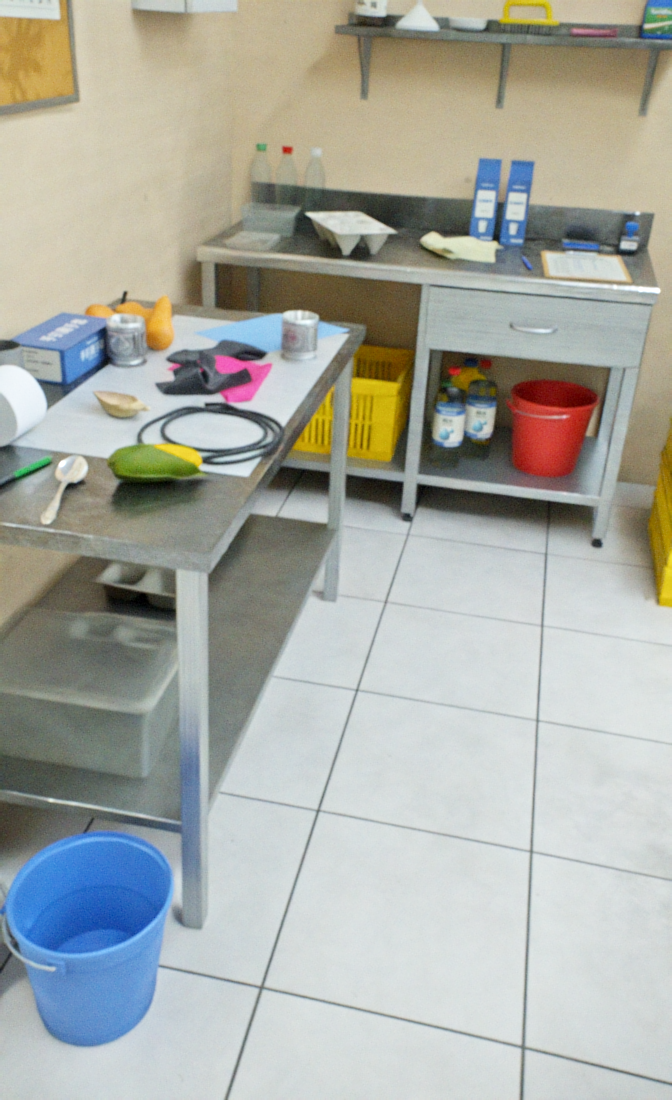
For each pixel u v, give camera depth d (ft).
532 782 7.092
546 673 8.257
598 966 5.786
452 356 11.473
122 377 6.657
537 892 6.224
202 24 9.650
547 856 6.487
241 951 5.740
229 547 8.341
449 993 5.574
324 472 11.573
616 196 10.408
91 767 5.915
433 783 7.026
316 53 10.394
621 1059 5.305
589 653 8.549
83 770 5.890
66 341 6.525
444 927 5.954
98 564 7.992
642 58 9.846
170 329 7.094
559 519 10.783
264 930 5.871
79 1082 5.054
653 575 9.799
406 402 11.193
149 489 5.186
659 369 11.079
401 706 7.770
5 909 5.112
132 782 5.819
